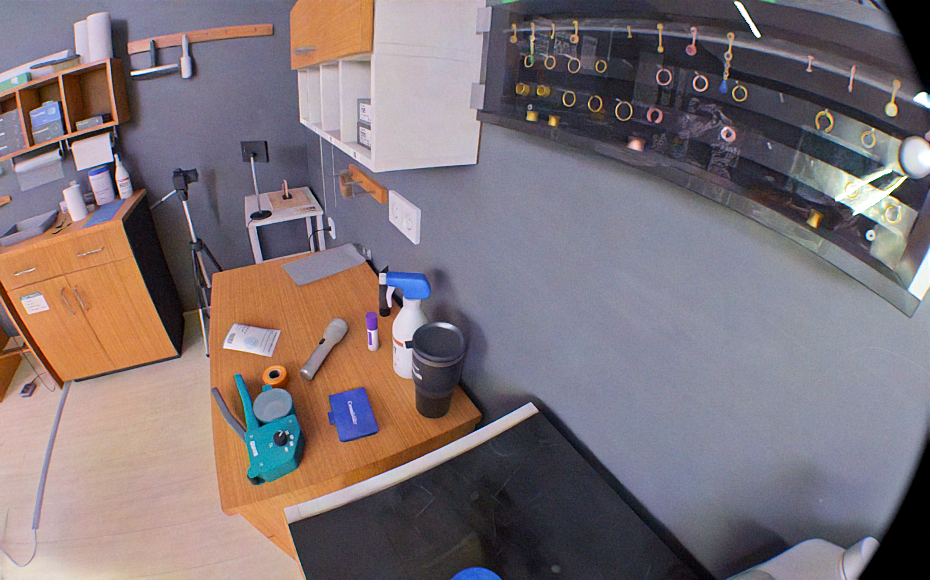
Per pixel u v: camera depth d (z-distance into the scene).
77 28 0.816
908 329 0.083
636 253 0.303
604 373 0.367
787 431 0.173
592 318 0.371
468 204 0.551
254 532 0.943
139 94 1.228
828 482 0.128
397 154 0.432
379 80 0.370
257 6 1.311
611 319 0.347
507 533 0.302
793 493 0.157
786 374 0.177
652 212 0.278
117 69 1.044
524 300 0.478
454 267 0.638
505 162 0.448
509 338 0.529
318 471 0.493
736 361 0.221
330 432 0.562
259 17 1.348
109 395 1.303
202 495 1.018
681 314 0.268
